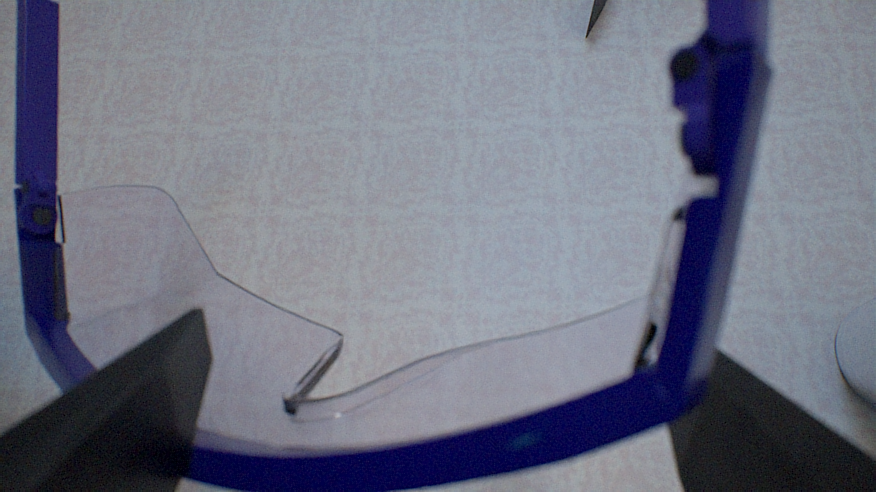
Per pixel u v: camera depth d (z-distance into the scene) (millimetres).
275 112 274
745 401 76
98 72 288
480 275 241
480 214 250
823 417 215
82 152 273
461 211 251
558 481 213
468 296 238
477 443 67
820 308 228
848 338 215
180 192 263
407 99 272
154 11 299
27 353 241
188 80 283
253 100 277
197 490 219
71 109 281
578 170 255
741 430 75
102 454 70
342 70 280
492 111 267
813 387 219
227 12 296
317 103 274
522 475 214
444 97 272
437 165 260
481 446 67
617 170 254
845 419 214
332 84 278
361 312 239
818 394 218
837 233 238
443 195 254
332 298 241
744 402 76
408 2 292
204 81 283
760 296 231
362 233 251
